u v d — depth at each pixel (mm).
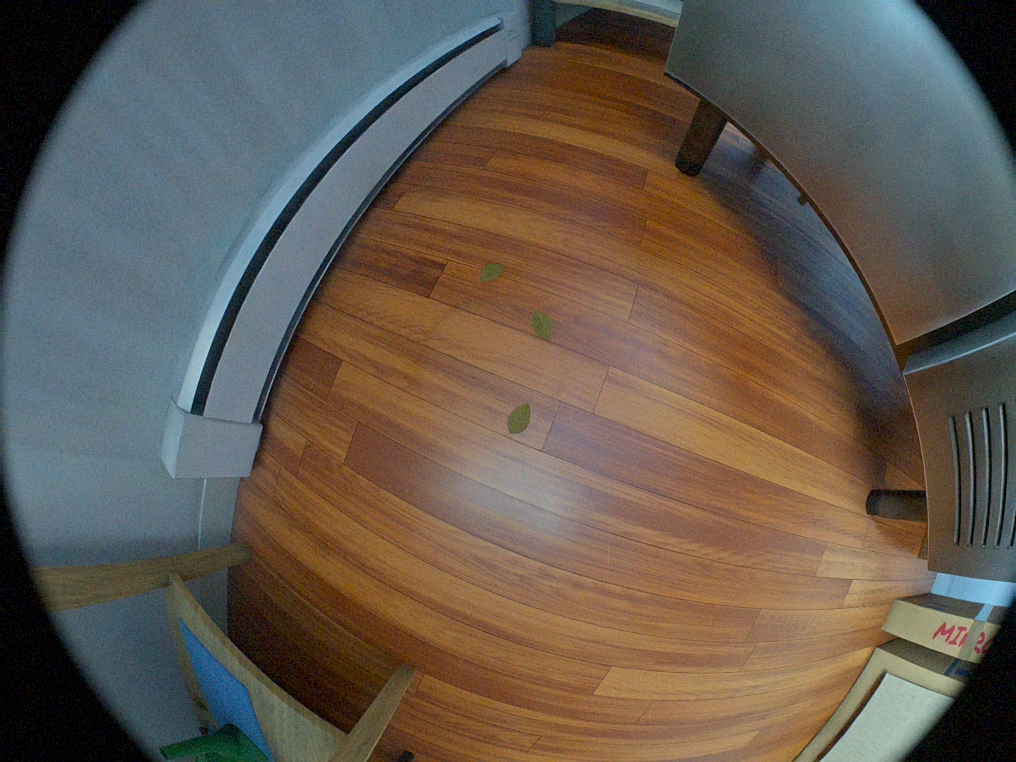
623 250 447
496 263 443
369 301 442
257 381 346
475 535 366
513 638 330
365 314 438
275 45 140
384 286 447
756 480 365
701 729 250
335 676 301
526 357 415
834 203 197
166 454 206
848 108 103
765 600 316
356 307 441
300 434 400
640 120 530
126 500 136
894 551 283
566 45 651
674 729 259
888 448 348
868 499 325
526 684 309
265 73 161
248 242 267
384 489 381
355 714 278
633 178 483
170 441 210
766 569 330
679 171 490
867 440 358
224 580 325
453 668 317
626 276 437
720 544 348
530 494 377
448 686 308
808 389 389
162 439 211
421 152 517
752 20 114
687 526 358
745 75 188
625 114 535
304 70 210
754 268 439
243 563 347
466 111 548
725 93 233
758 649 291
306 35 165
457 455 390
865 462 349
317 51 202
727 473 370
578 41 664
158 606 140
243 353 307
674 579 341
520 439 392
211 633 145
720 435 382
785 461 367
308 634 321
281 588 341
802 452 368
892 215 127
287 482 383
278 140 253
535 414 398
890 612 225
